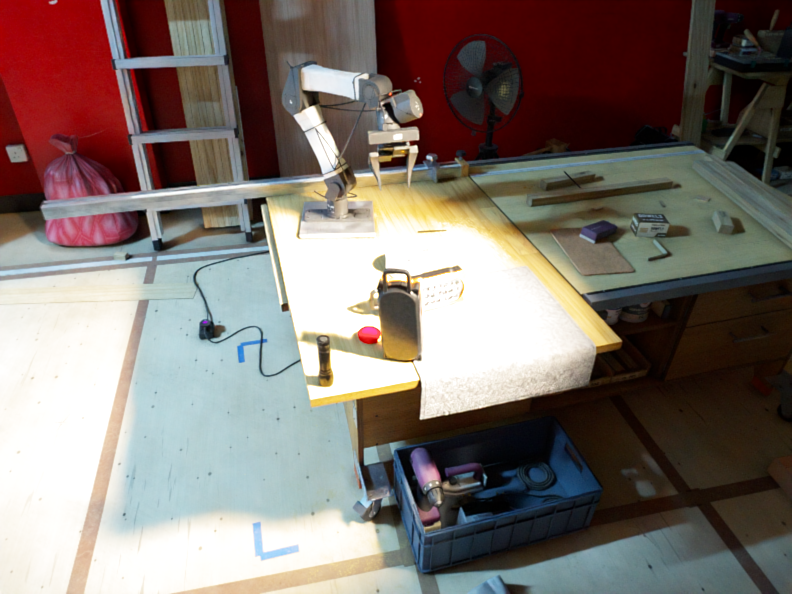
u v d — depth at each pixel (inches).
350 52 122.37
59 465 73.45
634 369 75.76
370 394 46.30
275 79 121.62
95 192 112.53
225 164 119.25
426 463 61.87
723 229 67.85
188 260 114.69
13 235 122.09
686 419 81.72
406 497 63.72
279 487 71.35
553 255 63.34
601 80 143.31
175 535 65.76
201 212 132.05
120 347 92.65
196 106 113.05
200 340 94.43
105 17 98.14
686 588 61.55
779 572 63.12
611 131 152.34
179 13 105.31
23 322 97.57
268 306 102.47
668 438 78.78
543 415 81.97
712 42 136.65
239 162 113.09
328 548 64.80
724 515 68.97
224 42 103.71
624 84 145.28
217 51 104.25
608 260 62.33
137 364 89.40
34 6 103.36
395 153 58.07
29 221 127.33
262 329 97.06
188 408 81.99
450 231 67.47
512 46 133.58
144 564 62.84
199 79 111.00
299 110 61.69
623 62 141.79
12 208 129.86
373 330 50.97
